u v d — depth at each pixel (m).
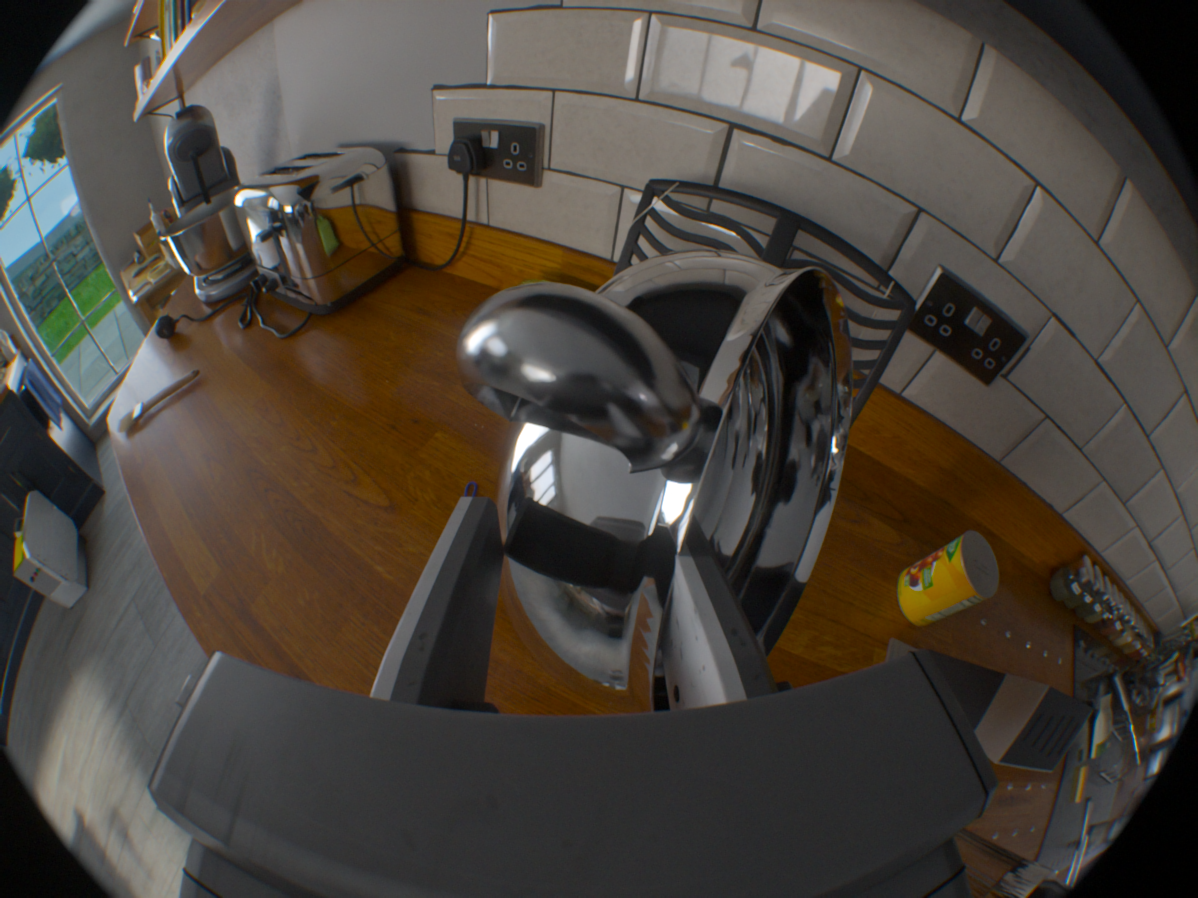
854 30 0.156
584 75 0.303
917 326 0.313
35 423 0.519
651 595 0.076
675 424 0.064
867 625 0.315
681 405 0.063
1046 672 0.240
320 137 0.509
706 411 0.076
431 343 0.497
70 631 0.543
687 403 0.065
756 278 0.099
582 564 0.085
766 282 0.097
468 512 0.085
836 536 0.378
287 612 0.272
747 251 0.376
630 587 0.081
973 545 0.266
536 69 0.314
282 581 0.288
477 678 0.064
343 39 0.331
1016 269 0.208
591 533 0.084
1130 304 0.108
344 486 0.358
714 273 0.099
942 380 0.337
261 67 0.395
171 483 0.317
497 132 0.382
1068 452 0.253
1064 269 0.164
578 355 0.053
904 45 0.140
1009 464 0.330
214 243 0.454
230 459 0.354
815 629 0.314
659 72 0.273
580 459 0.086
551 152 0.393
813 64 0.203
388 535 0.335
